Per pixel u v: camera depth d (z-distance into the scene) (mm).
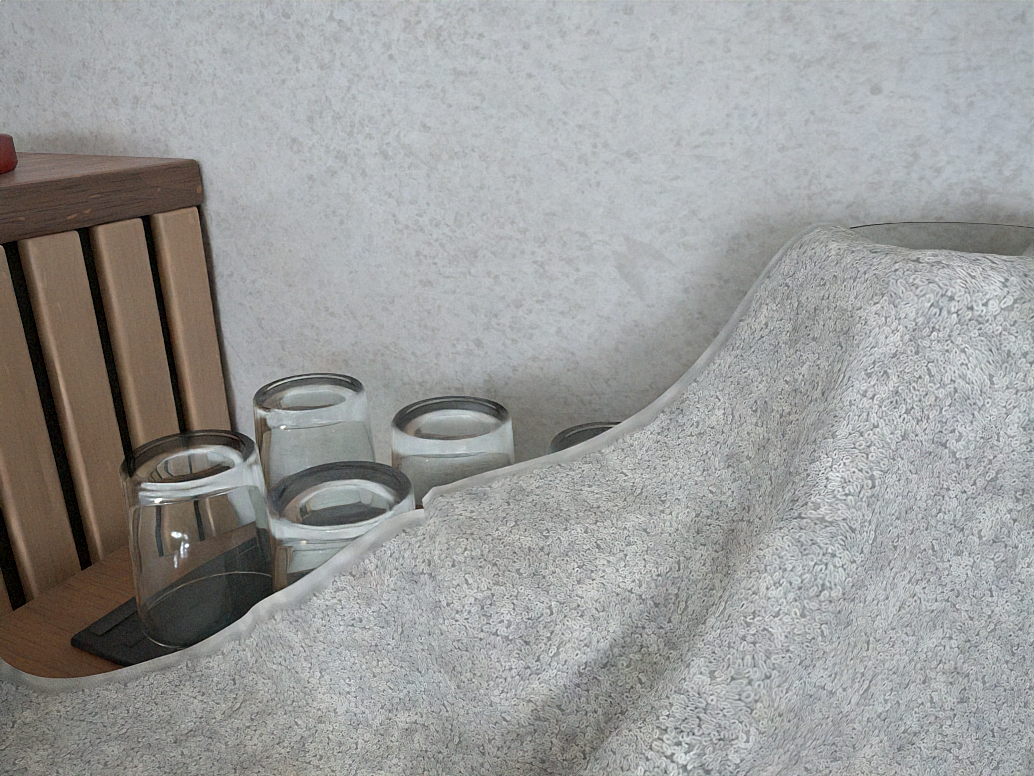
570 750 275
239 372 610
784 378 269
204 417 593
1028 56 342
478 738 310
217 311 599
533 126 447
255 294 577
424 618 316
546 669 274
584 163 441
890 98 369
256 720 349
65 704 364
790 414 262
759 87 391
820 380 246
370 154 498
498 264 484
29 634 418
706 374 316
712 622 225
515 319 492
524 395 507
